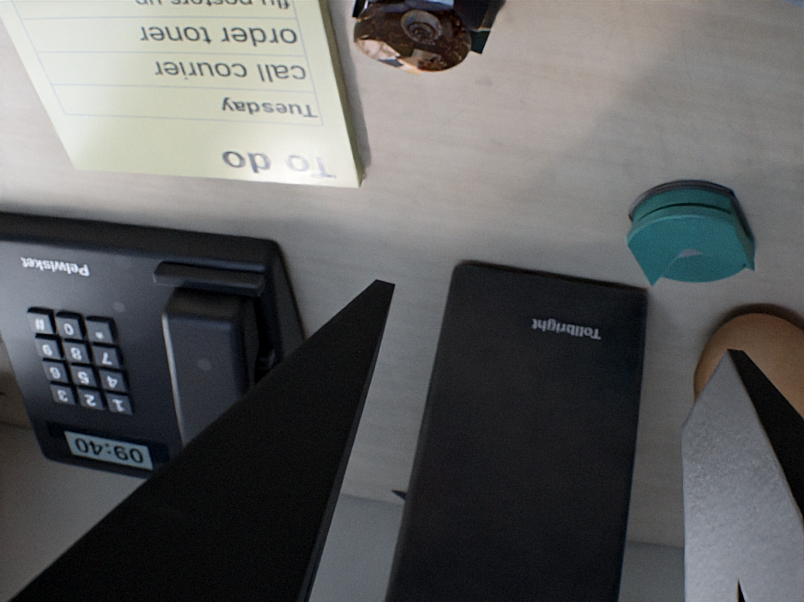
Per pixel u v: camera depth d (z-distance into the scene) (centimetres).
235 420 6.4
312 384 6.9
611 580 44.0
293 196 52.4
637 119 43.0
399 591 44.1
